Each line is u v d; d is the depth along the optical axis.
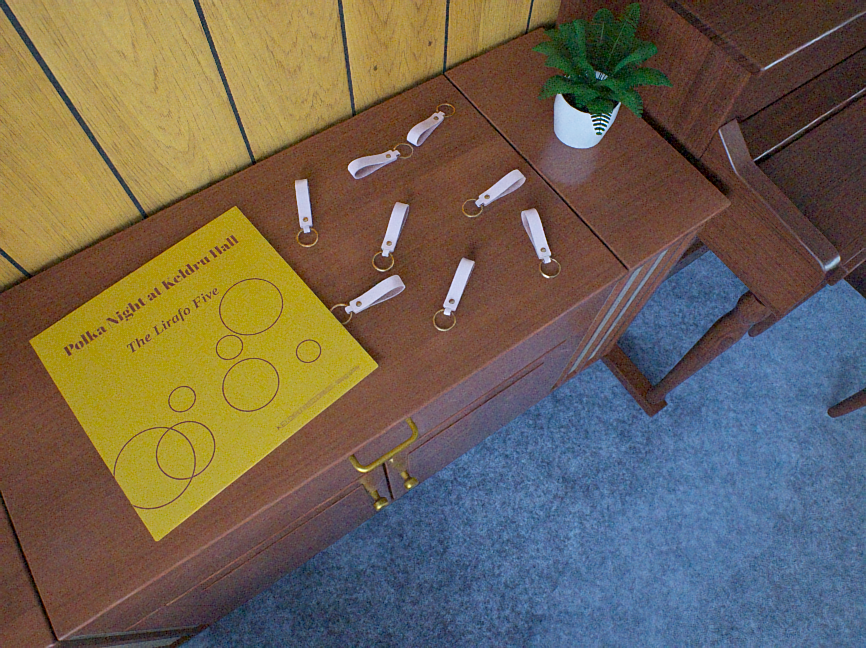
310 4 0.731
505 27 0.980
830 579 1.327
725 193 0.897
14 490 0.661
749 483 1.419
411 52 0.900
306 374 0.725
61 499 0.659
